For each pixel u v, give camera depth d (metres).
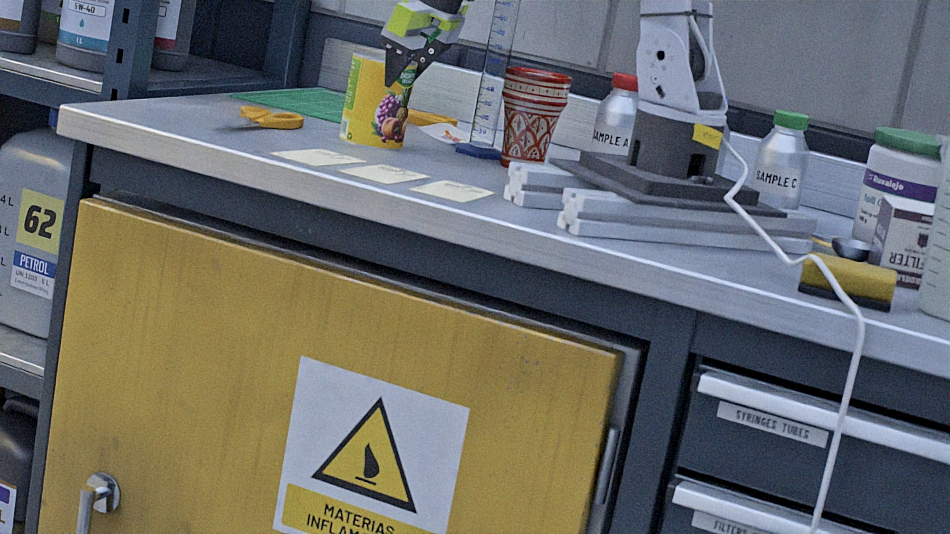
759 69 2.224
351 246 1.832
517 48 2.359
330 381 1.840
